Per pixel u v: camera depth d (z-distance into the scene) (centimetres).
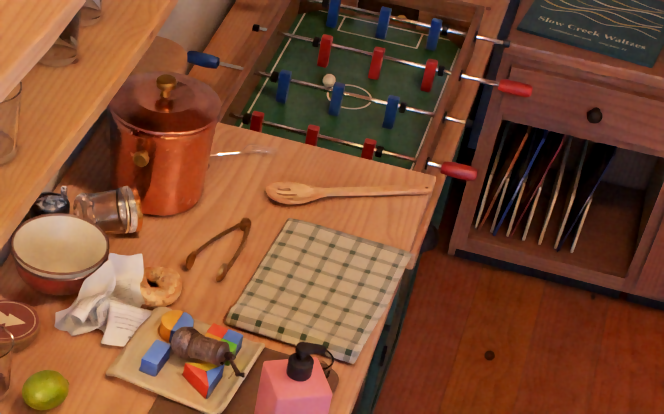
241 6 330.2
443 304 374.1
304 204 246.8
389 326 286.4
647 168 389.2
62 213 228.7
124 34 198.4
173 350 212.5
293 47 311.5
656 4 349.1
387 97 299.0
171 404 209.6
